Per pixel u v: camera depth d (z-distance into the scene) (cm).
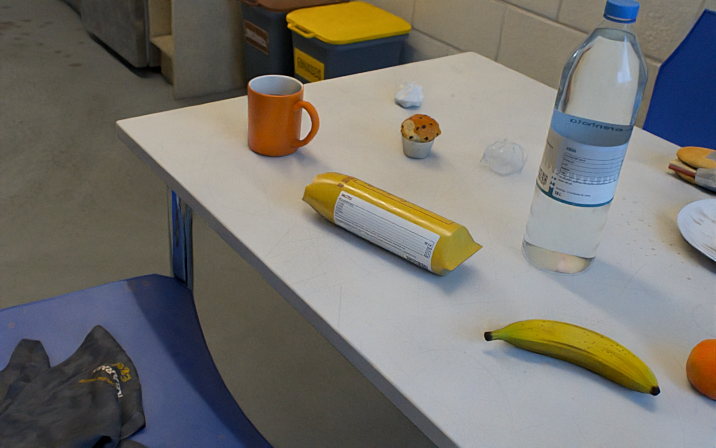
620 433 74.6
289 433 168.9
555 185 90.8
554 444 72.8
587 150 87.1
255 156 116.0
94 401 107.4
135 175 256.9
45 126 281.4
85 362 116.7
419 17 272.6
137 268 214.4
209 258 221.0
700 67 178.5
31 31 360.3
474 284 93.1
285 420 172.0
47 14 381.4
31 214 232.7
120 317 124.3
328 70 259.2
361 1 295.5
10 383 109.7
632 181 118.6
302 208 104.6
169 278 132.5
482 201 109.9
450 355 82.1
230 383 180.2
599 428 74.9
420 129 116.4
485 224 104.8
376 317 86.4
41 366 113.8
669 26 200.4
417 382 78.3
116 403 106.7
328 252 96.4
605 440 73.7
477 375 79.8
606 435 74.2
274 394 178.3
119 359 116.0
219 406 111.7
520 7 236.9
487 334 81.8
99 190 247.2
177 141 118.1
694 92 180.5
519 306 90.1
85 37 359.3
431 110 135.2
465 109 136.7
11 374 113.3
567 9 223.5
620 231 106.0
